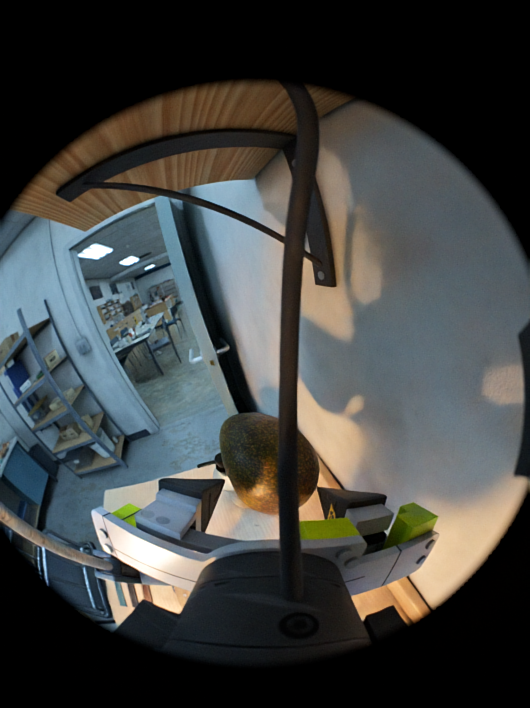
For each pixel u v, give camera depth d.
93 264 3.112
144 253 5.039
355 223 0.082
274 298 0.263
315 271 0.140
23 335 0.523
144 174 0.067
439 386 0.073
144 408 1.660
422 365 0.083
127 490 0.368
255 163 0.099
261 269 0.259
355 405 0.172
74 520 0.782
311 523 0.053
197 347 3.534
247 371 0.807
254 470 0.105
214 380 0.695
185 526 0.054
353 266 0.107
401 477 0.118
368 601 0.078
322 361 0.208
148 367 3.356
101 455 1.343
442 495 0.066
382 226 0.066
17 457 0.617
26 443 1.034
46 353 0.934
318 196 0.087
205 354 0.633
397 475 0.123
